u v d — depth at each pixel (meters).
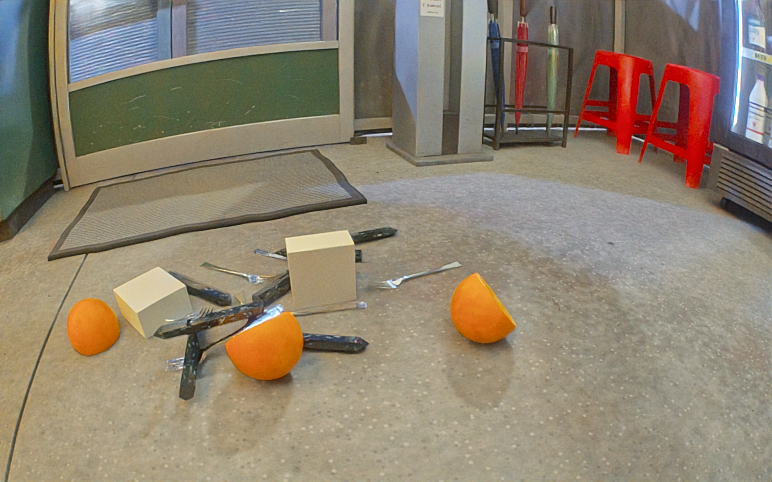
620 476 0.366
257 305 0.579
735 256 0.825
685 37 1.548
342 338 0.571
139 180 1.265
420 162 1.351
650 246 0.872
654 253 0.840
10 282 0.674
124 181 1.266
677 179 1.403
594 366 0.536
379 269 0.780
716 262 0.799
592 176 1.341
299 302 0.662
